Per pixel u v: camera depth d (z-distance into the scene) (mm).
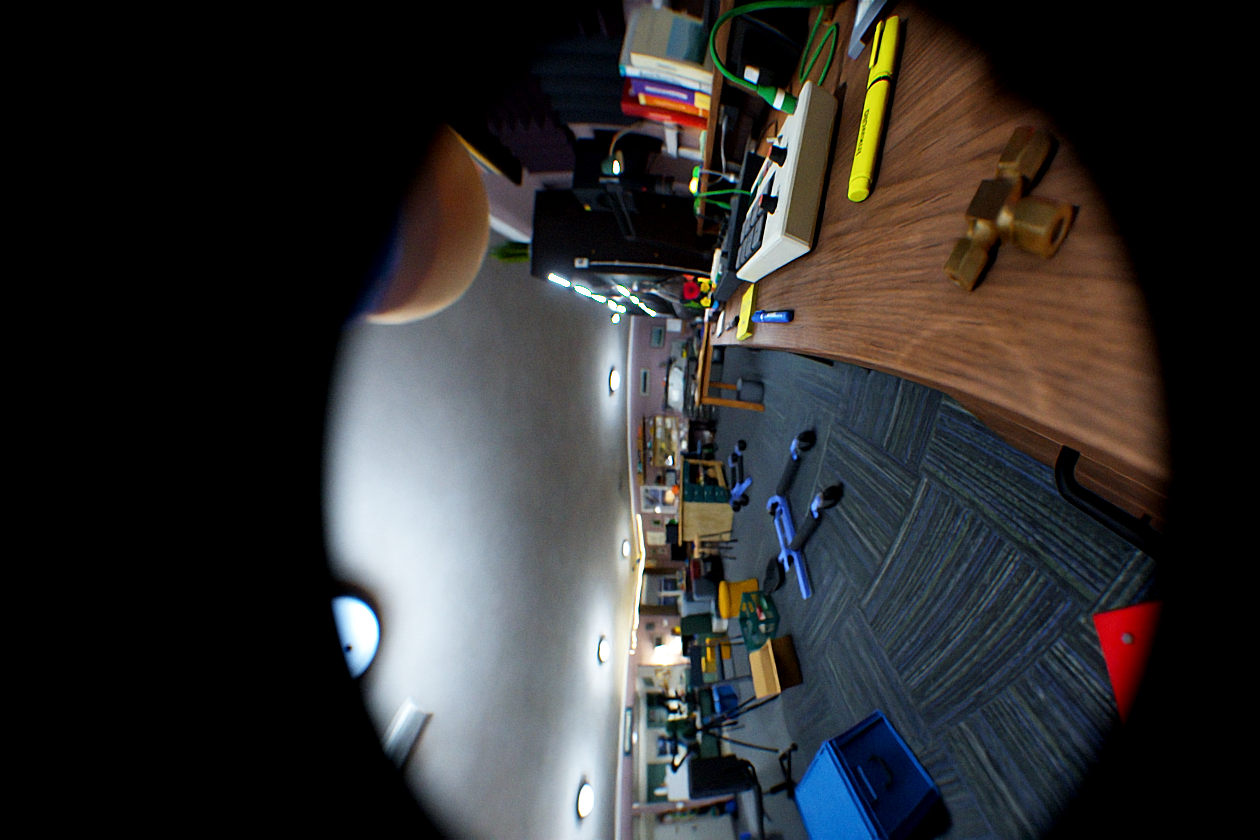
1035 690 227
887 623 760
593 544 3163
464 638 654
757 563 2351
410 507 432
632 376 4959
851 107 83
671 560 7526
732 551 3462
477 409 852
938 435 611
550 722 1276
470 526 819
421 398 465
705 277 972
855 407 1043
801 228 144
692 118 270
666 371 5167
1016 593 329
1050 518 271
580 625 2378
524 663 1153
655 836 2568
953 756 359
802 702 1276
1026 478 333
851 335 125
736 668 3038
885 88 51
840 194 116
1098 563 162
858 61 63
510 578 1172
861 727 637
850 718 838
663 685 4890
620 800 2135
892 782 420
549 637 1606
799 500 1576
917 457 700
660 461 6037
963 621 462
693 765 1086
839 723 902
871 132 67
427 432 517
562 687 1640
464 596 712
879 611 813
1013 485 367
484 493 954
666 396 5209
